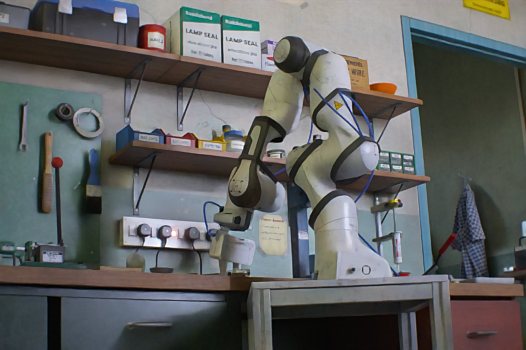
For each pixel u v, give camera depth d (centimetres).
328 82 211.6
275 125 224.0
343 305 216.9
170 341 206.1
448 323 181.7
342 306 216.8
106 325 198.5
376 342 271.7
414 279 183.9
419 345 252.9
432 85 526.6
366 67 315.5
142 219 271.2
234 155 274.1
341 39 340.5
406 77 354.5
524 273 425.5
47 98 267.2
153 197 279.9
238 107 306.2
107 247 267.1
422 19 368.8
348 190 323.4
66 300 194.9
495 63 478.1
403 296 183.1
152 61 271.7
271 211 228.2
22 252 237.0
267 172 223.4
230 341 214.9
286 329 294.2
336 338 291.7
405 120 348.1
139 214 275.8
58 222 214.8
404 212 335.6
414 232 335.9
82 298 197.1
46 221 257.4
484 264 465.2
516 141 458.6
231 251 228.4
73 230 261.3
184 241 277.1
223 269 228.2
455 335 253.8
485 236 473.6
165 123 289.0
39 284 191.3
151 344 203.3
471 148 490.4
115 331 199.3
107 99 279.6
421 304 195.8
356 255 198.2
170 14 300.6
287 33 326.5
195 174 290.3
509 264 454.9
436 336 180.9
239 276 217.6
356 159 201.4
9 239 249.9
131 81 285.9
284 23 327.0
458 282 279.5
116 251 268.4
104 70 277.2
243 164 221.7
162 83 292.1
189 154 267.5
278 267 298.7
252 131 224.6
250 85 297.5
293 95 227.4
